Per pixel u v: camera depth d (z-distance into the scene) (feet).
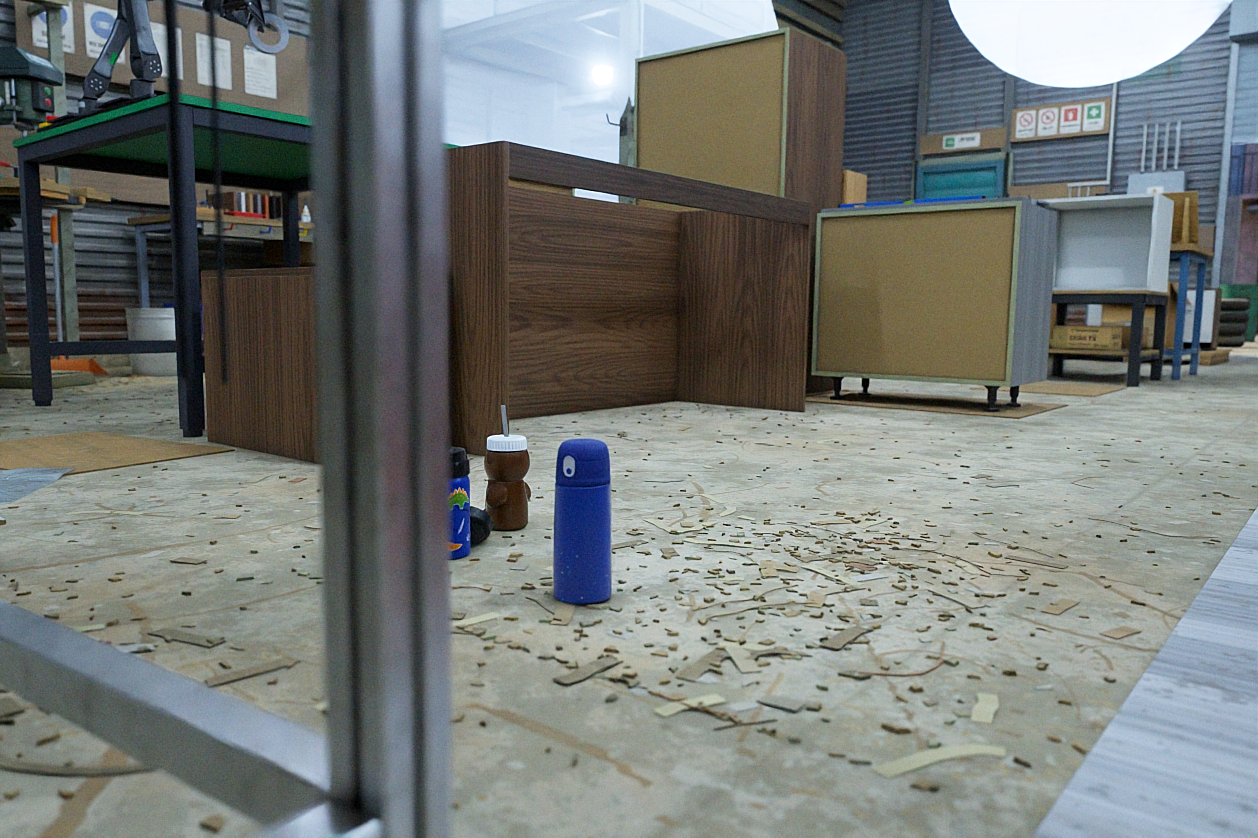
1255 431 9.773
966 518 5.419
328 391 1.285
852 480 6.603
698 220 11.777
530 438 8.535
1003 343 11.006
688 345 12.034
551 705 2.787
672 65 13.490
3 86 12.576
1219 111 30.095
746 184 12.871
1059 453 8.029
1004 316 10.973
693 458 7.498
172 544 4.600
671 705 2.780
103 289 17.501
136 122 8.429
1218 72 29.981
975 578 4.188
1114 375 18.784
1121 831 2.121
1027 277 11.123
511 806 2.218
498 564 4.316
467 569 4.227
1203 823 2.159
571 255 10.446
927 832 2.130
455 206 7.427
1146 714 2.747
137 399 11.533
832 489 6.257
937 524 5.255
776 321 11.185
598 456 3.681
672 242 11.890
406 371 1.295
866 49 37.346
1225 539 4.987
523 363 10.001
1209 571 4.354
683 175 13.526
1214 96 30.147
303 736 1.553
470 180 7.291
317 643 3.274
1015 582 4.133
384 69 1.195
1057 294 16.421
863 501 5.871
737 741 2.569
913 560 4.480
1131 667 3.149
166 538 4.716
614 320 11.123
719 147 13.099
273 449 7.395
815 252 13.288
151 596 3.777
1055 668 3.131
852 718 2.724
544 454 7.604
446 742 1.385
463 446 7.605
